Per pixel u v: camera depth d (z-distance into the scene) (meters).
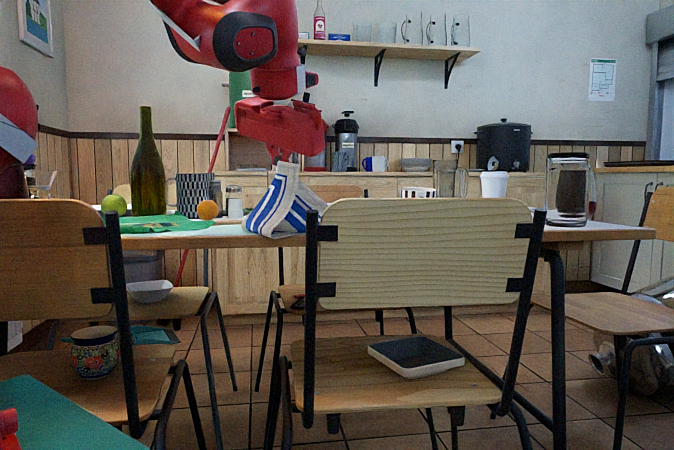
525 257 0.735
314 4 3.054
